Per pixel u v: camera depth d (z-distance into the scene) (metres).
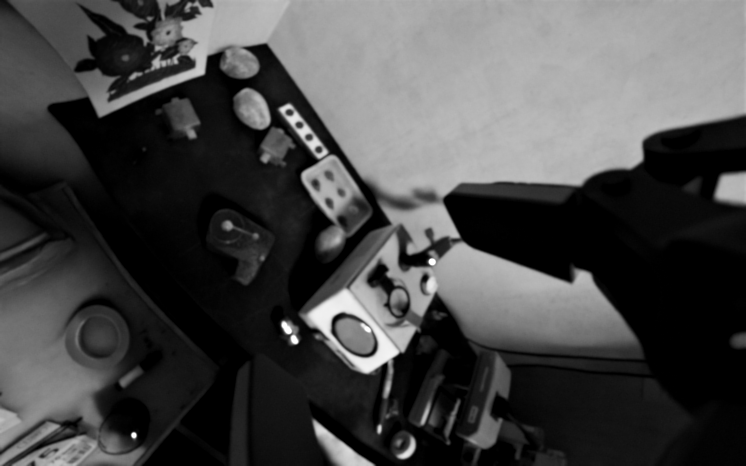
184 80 0.344
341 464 0.383
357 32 0.366
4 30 0.171
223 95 0.392
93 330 0.309
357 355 0.396
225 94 0.394
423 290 0.466
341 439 1.244
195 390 0.405
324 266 0.474
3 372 0.239
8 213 0.224
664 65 0.189
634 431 0.571
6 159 0.239
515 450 0.591
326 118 0.522
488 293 0.586
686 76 0.186
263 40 0.452
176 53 0.281
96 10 0.170
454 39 0.305
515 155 0.364
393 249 0.436
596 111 0.260
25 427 0.243
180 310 0.899
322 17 0.374
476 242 0.075
